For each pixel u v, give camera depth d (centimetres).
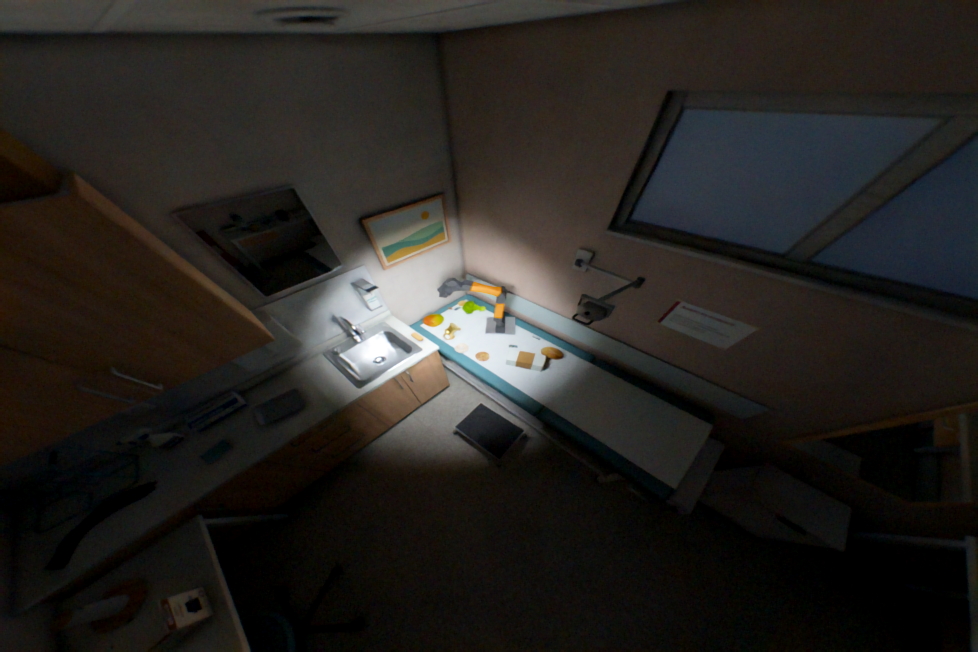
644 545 162.6
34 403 78.8
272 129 97.8
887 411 101.8
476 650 136.4
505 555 162.0
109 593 106.5
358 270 158.7
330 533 173.3
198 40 76.5
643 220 116.0
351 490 190.4
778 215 88.5
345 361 180.8
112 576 111.2
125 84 73.4
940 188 66.9
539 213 140.8
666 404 160.4
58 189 64.3
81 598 106.9
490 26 98.8
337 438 170.4
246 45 82.5
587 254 137.3
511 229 161.2
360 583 155.9
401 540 169.2
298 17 61.5
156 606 92.1
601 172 108.4
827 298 90.6
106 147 77.7
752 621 139.5
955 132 60.2
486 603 148.1
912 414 97.2
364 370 182.2
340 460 192.5
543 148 116.6
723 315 116.3
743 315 111.1
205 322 94.9
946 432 93.4
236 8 50.6
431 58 116.2
